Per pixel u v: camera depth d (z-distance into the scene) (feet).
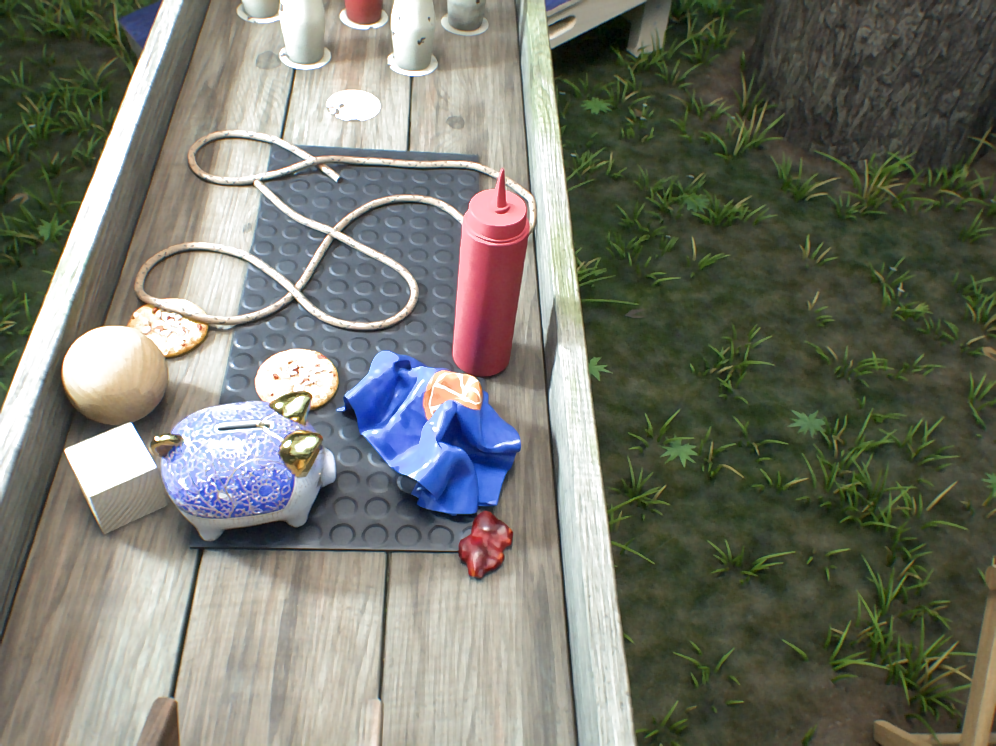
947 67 6.535
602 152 7.107
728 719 4.348
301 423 2.357
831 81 6.881
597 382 5.609
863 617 4.737
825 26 6.713
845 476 5.299
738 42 8.296
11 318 5.579
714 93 7.739
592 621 2.120
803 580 4.847
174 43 3.594
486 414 2.636
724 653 4.557
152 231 3.149
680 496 5.125
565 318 2.734
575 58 7.926
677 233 6.559
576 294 2.803
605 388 5.583
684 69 7.939
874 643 4.486
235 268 3.068
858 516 5.131
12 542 2.274
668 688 4.422
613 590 2.174
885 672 4.554
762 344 5.924
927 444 5.434
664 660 4.510
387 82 3.827
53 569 2.334
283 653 2.241
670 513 5.049
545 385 2.855
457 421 2.545
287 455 2.271
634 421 5.438
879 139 6.975
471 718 2.176
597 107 7.467
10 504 2.257
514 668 2.261
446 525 2.489
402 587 2.375
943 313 6.238
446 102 3.769
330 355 2.844
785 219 6.755
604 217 6.615
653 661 4.502
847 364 5.868
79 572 2.334
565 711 2.204
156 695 2.153
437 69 3.917
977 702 3.427
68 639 2.221
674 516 5.038
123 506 2.378
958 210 6.970
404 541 2.449
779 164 6.881
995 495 5.296
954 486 5.315
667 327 5.955
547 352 2.887
